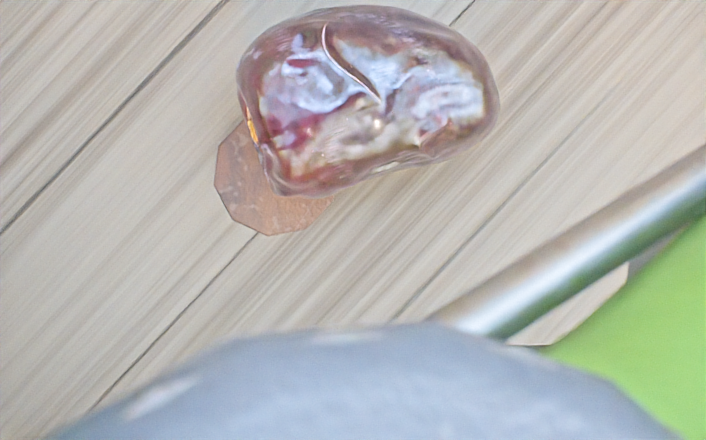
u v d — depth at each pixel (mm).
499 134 217
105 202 210
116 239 211
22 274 209
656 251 57
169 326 213
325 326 216
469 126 197
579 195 220
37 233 209
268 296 214
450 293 218
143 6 208
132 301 212
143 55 209
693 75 220
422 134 194
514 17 216
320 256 215
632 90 219
